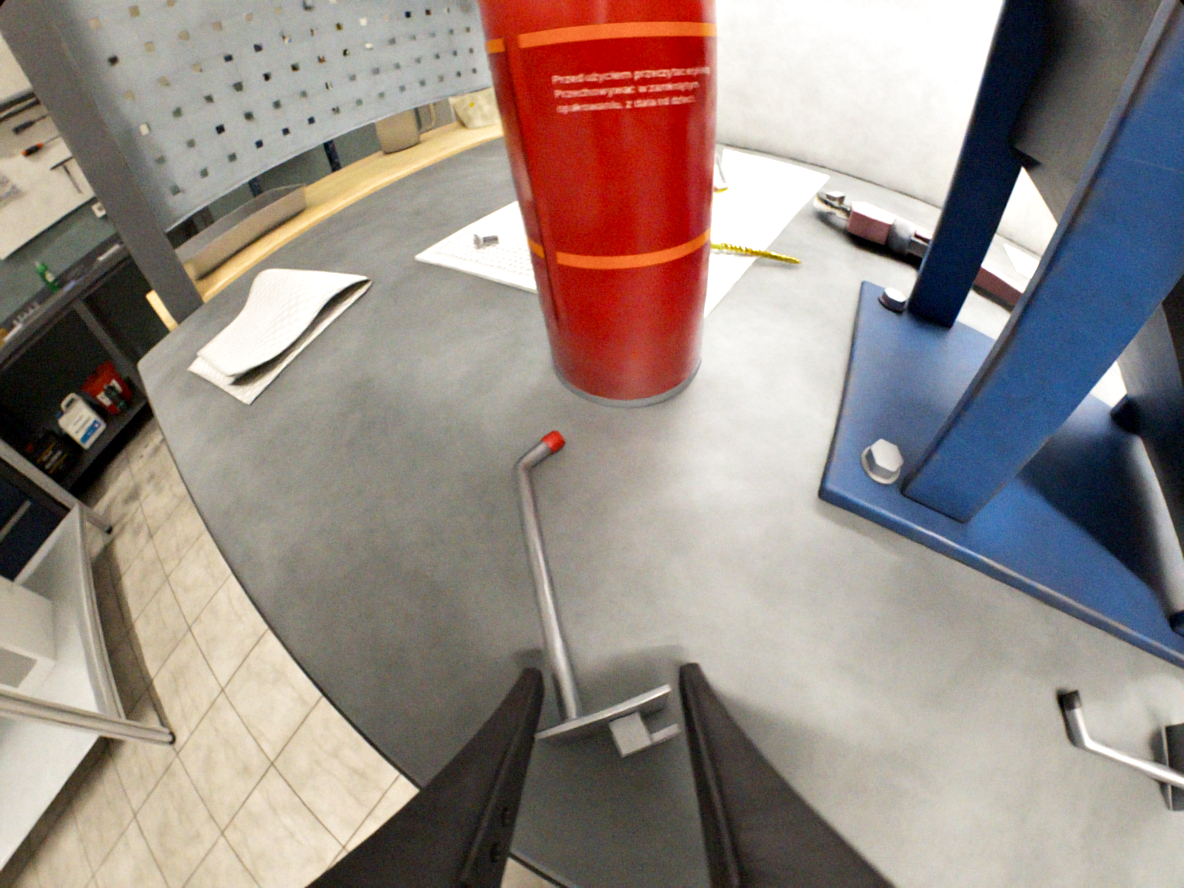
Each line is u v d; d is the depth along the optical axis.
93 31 0.117
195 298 0.315
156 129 0.213
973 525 0.117
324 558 0.137
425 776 0.092
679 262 0.123
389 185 0.442
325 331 0.231
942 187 0.333
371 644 0.117
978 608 0.105
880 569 0.121
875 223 0.244
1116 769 0.055
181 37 1.058
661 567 0.130
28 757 0.402
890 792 0.077
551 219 0.113
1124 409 0.130
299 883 0.533
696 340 0.161
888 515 0.125
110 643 0.862
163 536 1.163
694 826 0.081
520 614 0.123
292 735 0.780
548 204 0.109
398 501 0.151
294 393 0.196
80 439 1.233
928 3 0.198
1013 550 0.107
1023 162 0.097
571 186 0.101
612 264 0.119
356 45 0.341
